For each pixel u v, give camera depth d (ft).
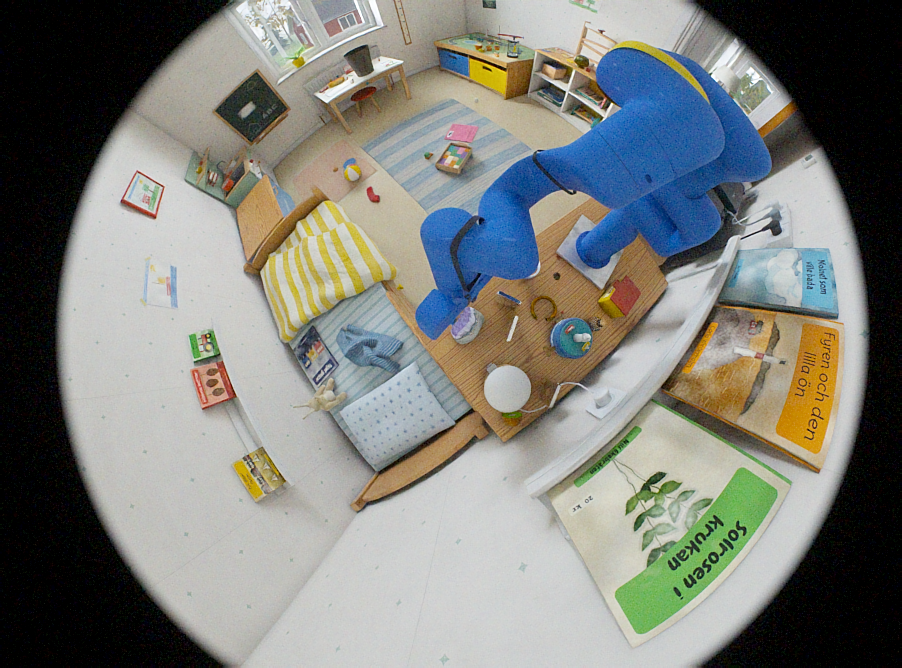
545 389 1.948
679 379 0.771
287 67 2.204
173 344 1.328
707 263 1.501
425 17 2.430
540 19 1.876
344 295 3.423
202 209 2.434
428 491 2.161
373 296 3.631
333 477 2.807
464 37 3.398
